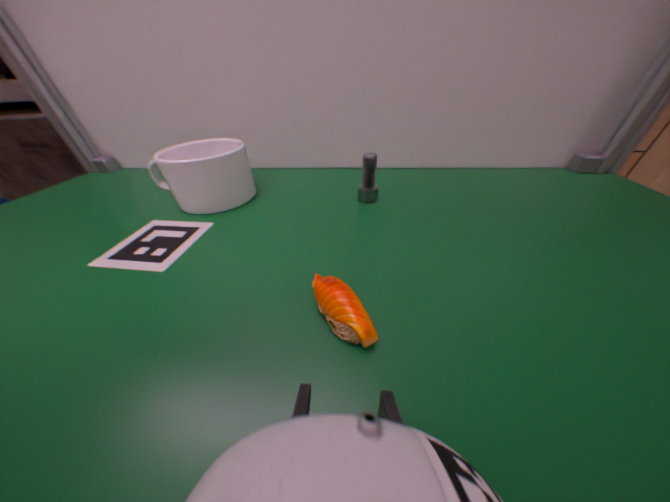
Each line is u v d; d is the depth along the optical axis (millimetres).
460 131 384
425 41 320
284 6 316
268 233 276
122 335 173
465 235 255
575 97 338
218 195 309
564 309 174
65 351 165
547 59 316
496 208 299
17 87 503
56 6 348
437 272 211
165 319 183
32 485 110
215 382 143
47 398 140
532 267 211
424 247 241
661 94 307
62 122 433
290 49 345
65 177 640
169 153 330
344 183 388
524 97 345
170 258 245
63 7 348
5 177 662
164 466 113
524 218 277
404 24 312
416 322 171
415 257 229
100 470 113
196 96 402
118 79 401
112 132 464
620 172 518
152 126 445
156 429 125
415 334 163
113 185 430
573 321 166
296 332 169
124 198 379
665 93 304
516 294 187
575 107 345
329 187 377
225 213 321
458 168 419
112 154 495
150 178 452
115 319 185
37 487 109
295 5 314
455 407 127
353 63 346
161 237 279
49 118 431
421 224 276
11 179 665
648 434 115
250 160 464
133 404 136
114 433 125
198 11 331
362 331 146
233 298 197
